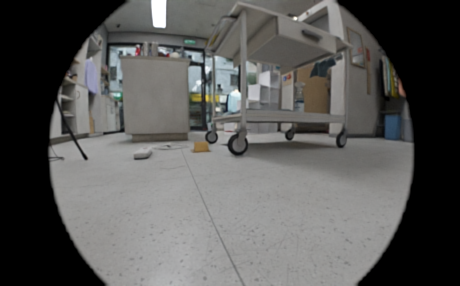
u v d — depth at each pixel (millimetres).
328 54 1062
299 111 1083
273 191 406
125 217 279
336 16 1905
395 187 388
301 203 340
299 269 174
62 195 337
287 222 272
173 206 329
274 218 286
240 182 471
